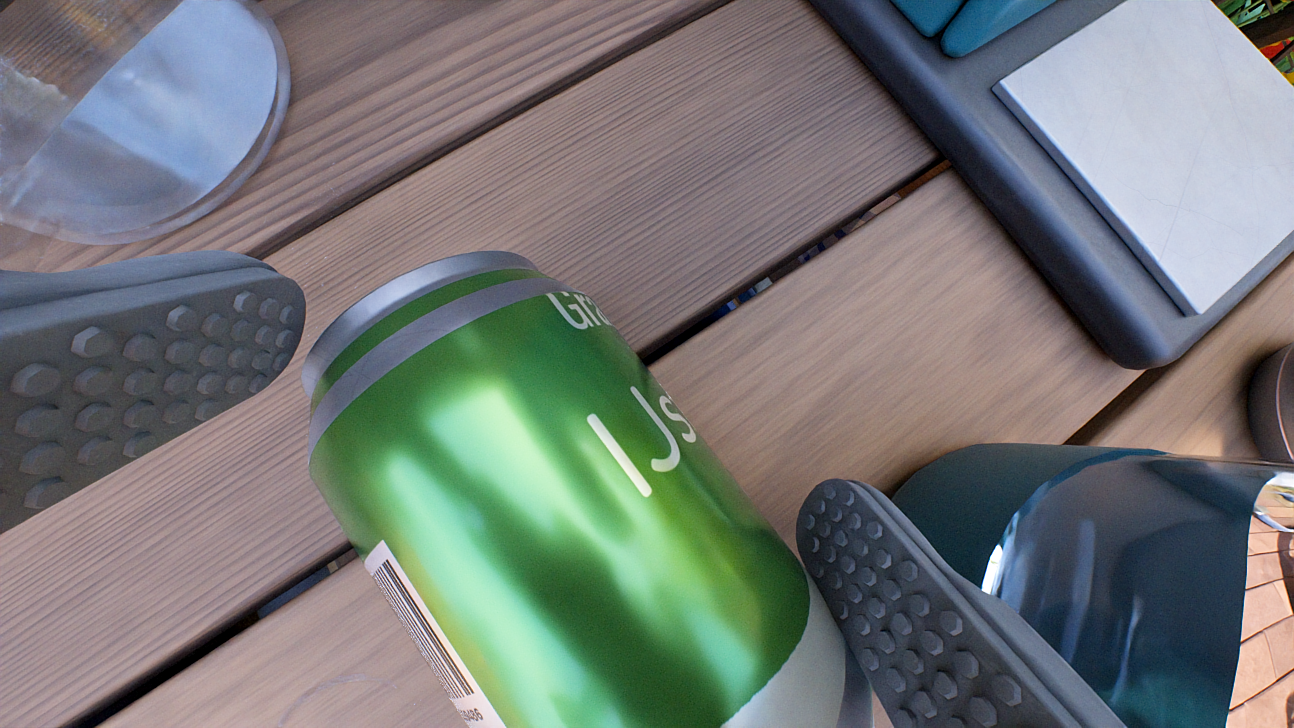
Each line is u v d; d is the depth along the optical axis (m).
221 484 0.115
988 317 0.129
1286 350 0.120
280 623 0.109
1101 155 0.116
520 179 0.135
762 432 0.121
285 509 0.115
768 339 0.127
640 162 0.137
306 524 0.114
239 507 0.114
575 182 0.135
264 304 0.053
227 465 0.116
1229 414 0.125
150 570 0.111
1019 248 0.134
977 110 0.123
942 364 0.126
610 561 0.053
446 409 0.055
